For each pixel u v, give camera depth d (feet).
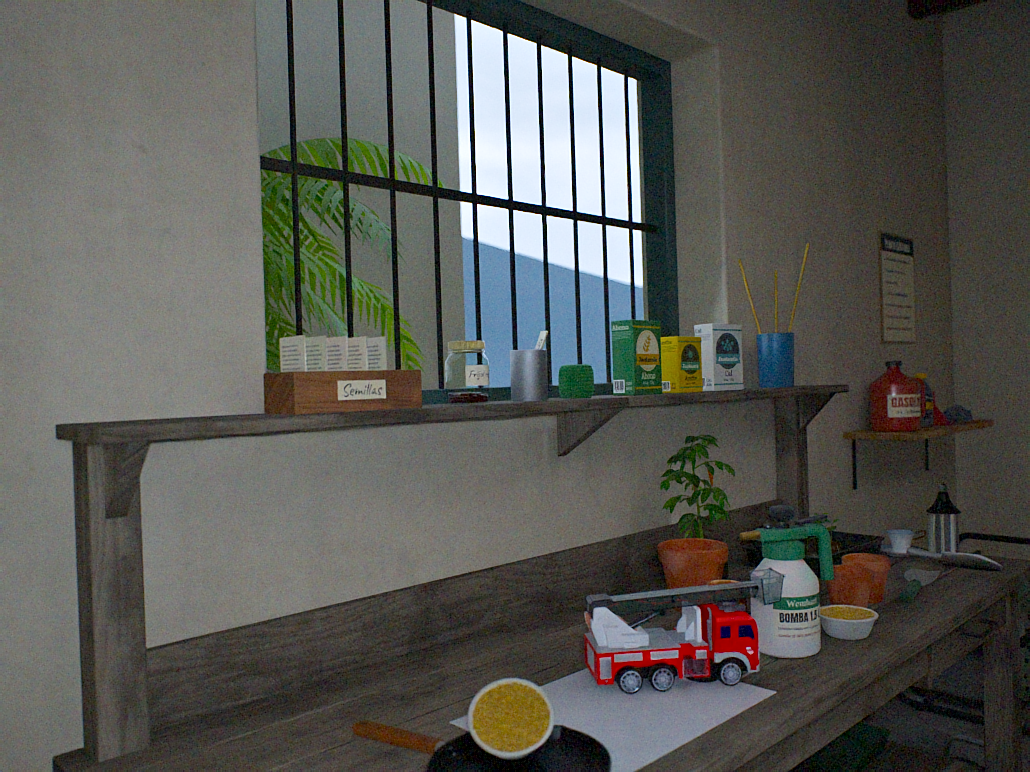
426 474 5.283
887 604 5.791
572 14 6.971
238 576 4.408
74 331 3.877
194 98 4.292
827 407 9.082
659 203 8.038
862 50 9.896
